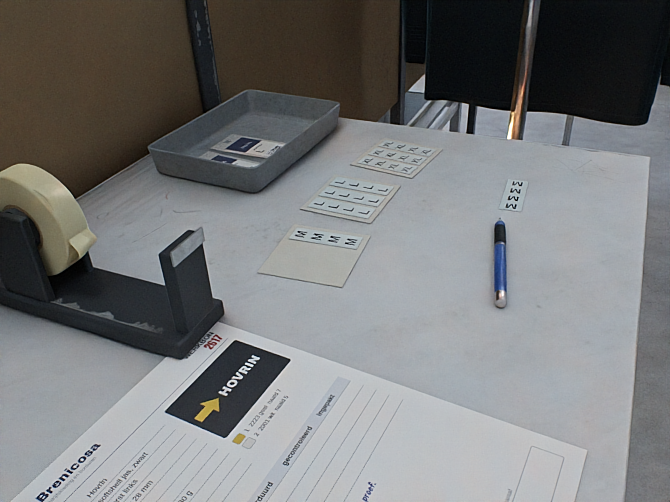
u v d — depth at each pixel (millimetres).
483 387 440
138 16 761
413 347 477
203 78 890
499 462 386
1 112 615
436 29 1195
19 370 471
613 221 620
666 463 1444
